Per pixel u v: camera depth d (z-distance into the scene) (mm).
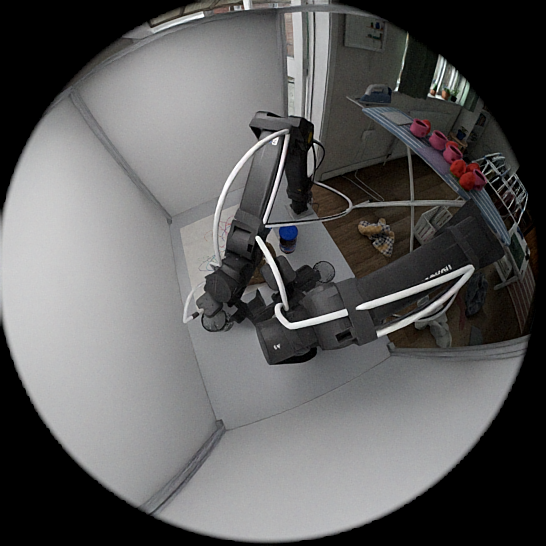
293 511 105
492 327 1033
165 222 712
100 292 270
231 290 323
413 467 96
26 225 129
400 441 152
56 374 125
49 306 154
